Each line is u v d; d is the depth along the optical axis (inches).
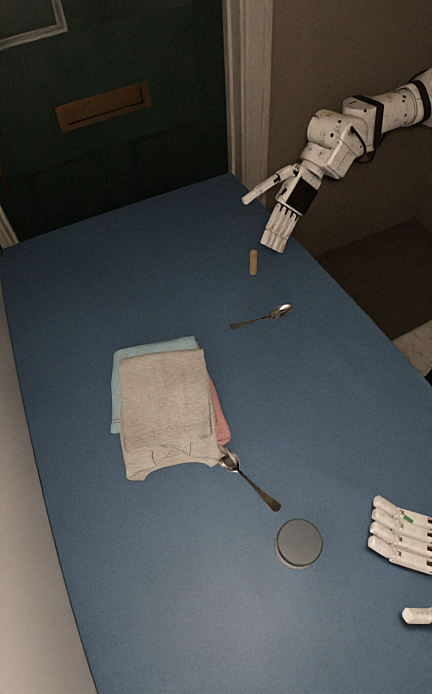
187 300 35.06
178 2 41.68
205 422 26.27
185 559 23.09
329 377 29.55
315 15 45.32
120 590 22.28
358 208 76.21
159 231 40.93
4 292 37.38
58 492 25.92
